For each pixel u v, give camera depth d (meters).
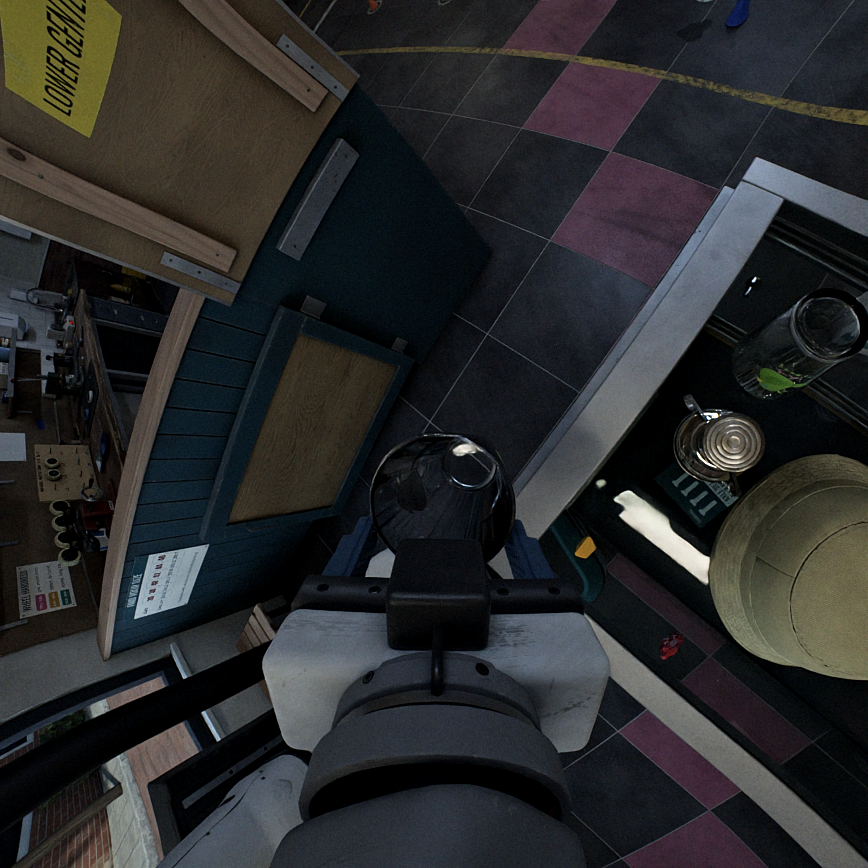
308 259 0.960
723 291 0.373
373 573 0.585
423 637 0.099
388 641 0.100
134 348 2.637
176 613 1.445
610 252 1.313
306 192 0.819
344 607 0.119
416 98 1.838
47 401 2.044
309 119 0.694
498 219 1.550
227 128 0.611
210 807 0.330
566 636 0.107
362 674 0.094
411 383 1.728
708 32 1.100
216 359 0.947
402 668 0.087
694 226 1.165
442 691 0.079
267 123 0.651
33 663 1.027
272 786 0.268
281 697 0.094
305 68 0.615
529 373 1.452
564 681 0.095
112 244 0.604
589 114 1.355
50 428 1.904
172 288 3.284
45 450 1.516
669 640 0.371
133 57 0.453
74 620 1.227
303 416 1.244
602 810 1.183
